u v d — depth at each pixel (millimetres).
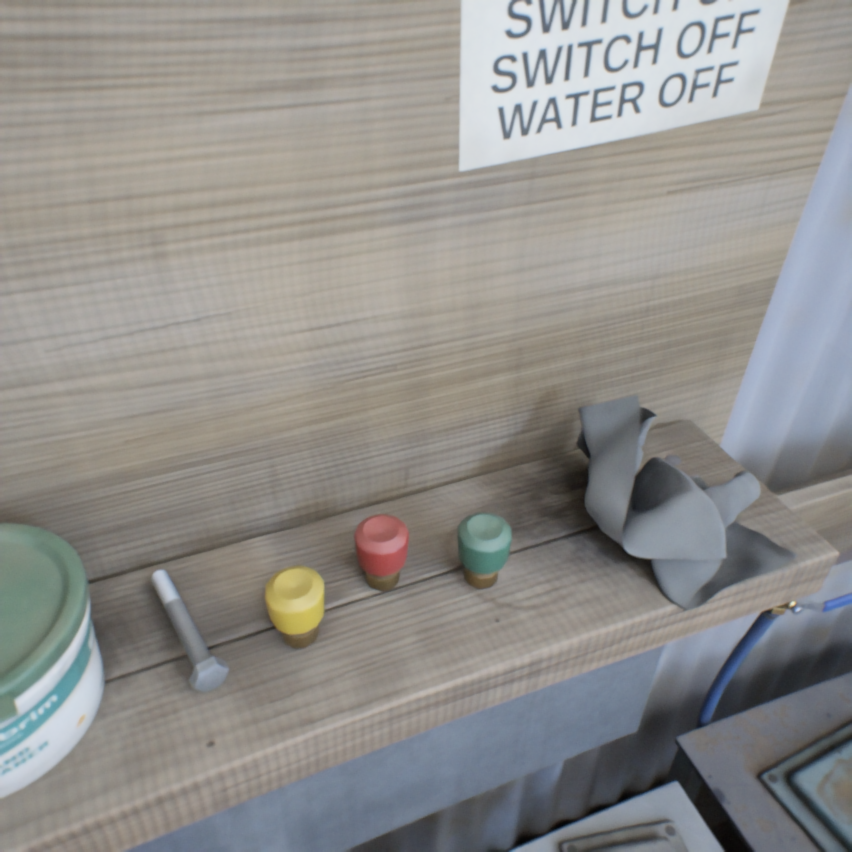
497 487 619
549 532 582
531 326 564
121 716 469
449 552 566
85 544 532
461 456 619
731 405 710
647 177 523
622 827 1009
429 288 511
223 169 417
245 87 398
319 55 402
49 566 445
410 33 412
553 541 576
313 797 895
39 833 421
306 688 482
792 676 1548
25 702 399
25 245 405
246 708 472
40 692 408
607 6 443
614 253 552
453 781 1005
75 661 429
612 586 544
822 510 913
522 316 555
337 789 905
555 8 433
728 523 539
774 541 578
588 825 1010
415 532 581
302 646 501
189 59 382
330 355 513
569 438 655
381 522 522
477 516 525
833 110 549
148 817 444
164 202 416
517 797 1393
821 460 1123
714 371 672
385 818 993
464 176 472
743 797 1103
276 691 480
